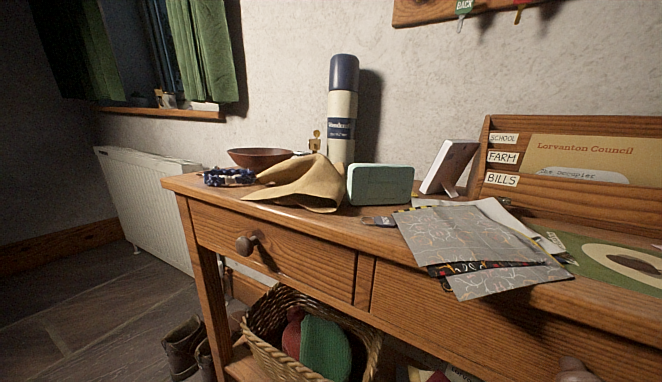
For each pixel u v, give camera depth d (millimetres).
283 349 644
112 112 1219
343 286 304
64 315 1033
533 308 199
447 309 239
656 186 278
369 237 246
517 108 420
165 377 806
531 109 412
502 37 402
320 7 536
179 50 681
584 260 220
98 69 970
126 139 1239
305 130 661
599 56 357
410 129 519
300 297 773
